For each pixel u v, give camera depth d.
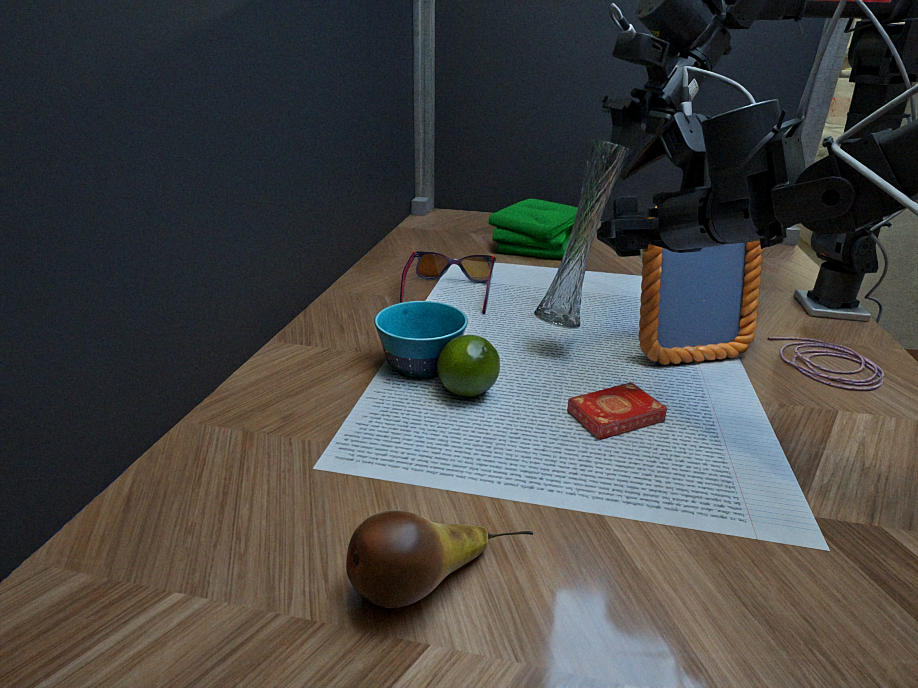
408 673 0.382
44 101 0.427
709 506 0.529
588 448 0.601
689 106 0.570
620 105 0.721
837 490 0.554
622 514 0.517
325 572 0.453
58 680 0.372
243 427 0.619
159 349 0.580
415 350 0.677
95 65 0.467
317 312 0.887
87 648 0.392
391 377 0.719
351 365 0.744
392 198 1.258
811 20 1.152
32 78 0.416
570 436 0.619
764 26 1.171
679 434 0.627
